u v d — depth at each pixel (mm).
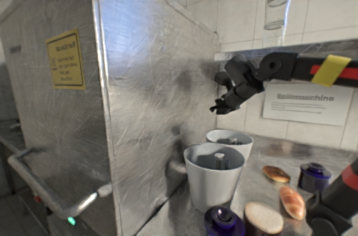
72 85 348
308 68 314
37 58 430
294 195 497
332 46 420
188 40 540
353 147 648
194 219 465
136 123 375
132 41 336
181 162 605
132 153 376
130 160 373
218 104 476
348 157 645
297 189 596
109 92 304
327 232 326
